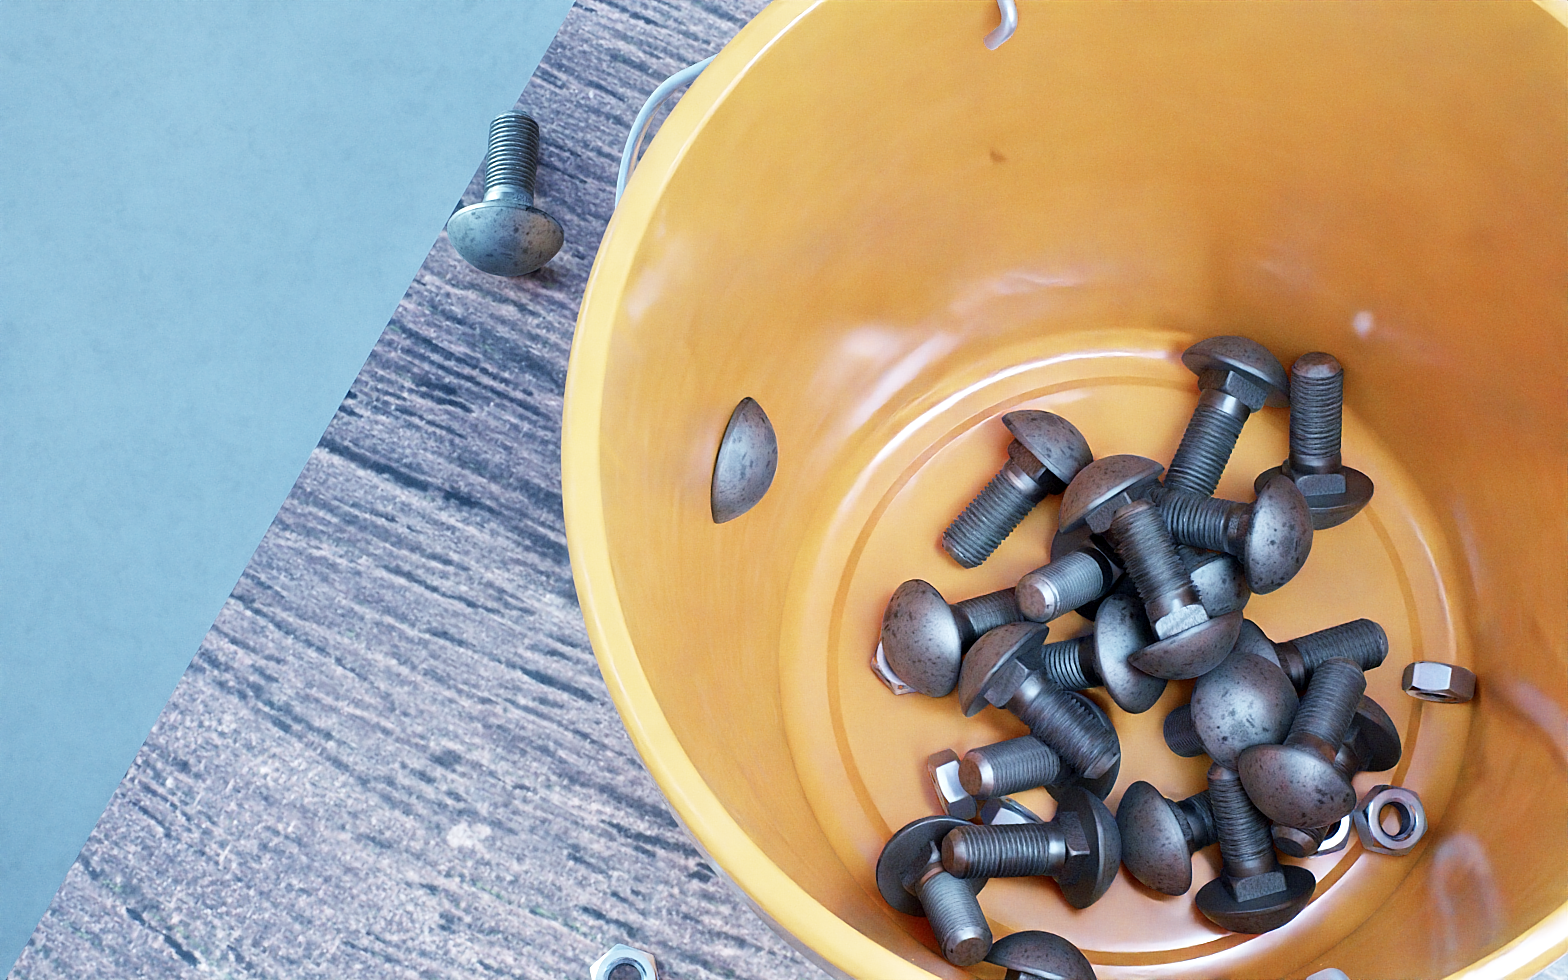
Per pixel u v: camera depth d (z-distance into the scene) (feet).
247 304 6.652
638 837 4.068
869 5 3.327
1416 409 3.983
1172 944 4.020
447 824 4.074
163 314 6.651
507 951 4.050
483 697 4.096
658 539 3.447
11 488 6.604
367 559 4.124
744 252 3.502
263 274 6.660
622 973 4.044
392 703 4.097
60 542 6.587
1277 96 3.606
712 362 3.557
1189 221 3.880
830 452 4.038
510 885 4.062
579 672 4.099
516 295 4.171
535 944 4.051
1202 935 4.021
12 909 6.481
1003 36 3.422
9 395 6.632
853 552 4.105
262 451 6.607
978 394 4.134
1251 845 3.948
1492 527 3.939
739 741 3.656
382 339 4.165
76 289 6.662
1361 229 3.770
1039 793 4.049
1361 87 3.537
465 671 4.101
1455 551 4.064
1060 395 4.122
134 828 4.080
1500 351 3.741
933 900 3.937
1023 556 4.093
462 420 4.148
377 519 4.131
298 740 4.092
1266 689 3.917
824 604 4.098
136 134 6.707
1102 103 3.649
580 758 4.083
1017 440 4.053
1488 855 3.674
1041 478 4.035
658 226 3.272
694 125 3.256
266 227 6.674
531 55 6.718
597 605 3.187
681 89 4.206
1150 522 3.911
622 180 3.863
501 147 4.150
